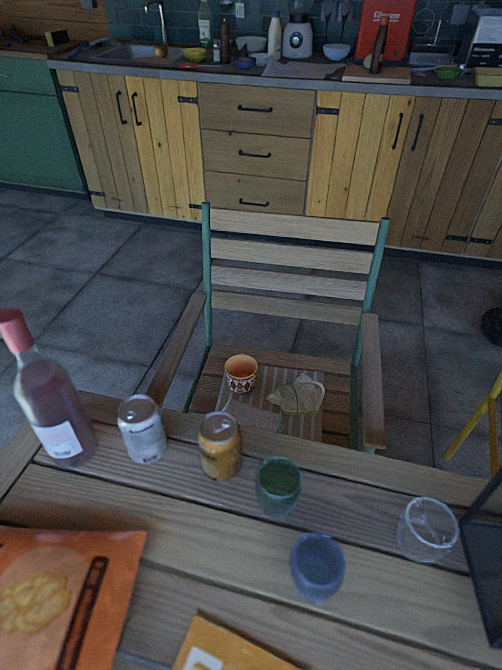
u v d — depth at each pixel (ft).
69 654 1.560
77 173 9.410
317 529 2.049
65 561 1.761
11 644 1.545
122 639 1.730
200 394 3.918
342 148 7.062
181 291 7.522
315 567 1.925
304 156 7.296
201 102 7.141
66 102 7.737
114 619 1.676
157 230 9.128
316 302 3.987
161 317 6.990
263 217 3.642
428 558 1.961
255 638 1.733
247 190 7.964
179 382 5.950
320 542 2.004
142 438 2.101
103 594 1.707
